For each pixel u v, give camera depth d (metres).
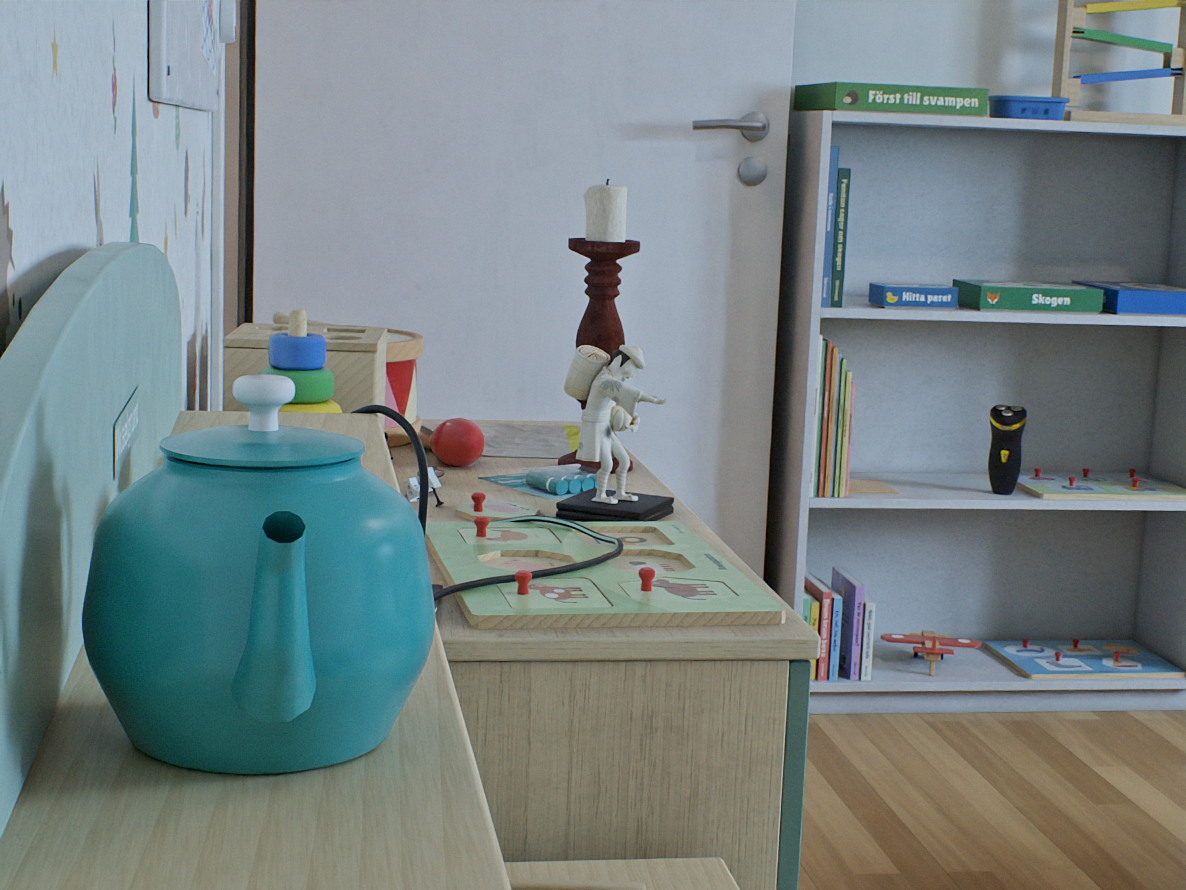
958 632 3.553
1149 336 3.514
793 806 1.285
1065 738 3.197
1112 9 3.310
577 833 1.259
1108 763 3.073
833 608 3.232
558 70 3.076
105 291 0.663
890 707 3.297
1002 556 3.541
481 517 1.480
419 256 3.091
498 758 1.242
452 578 1.338
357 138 3.043
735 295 3.187
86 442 0.609
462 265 3.105
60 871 0.426
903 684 3.261
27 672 0.480
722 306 3.187
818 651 1.261
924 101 3.100
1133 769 3.048
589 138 3.103
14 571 0.455
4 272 0.626
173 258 1.483
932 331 3.444
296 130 3.026
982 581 3.543
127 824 0.456
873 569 3.504
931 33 3.375
